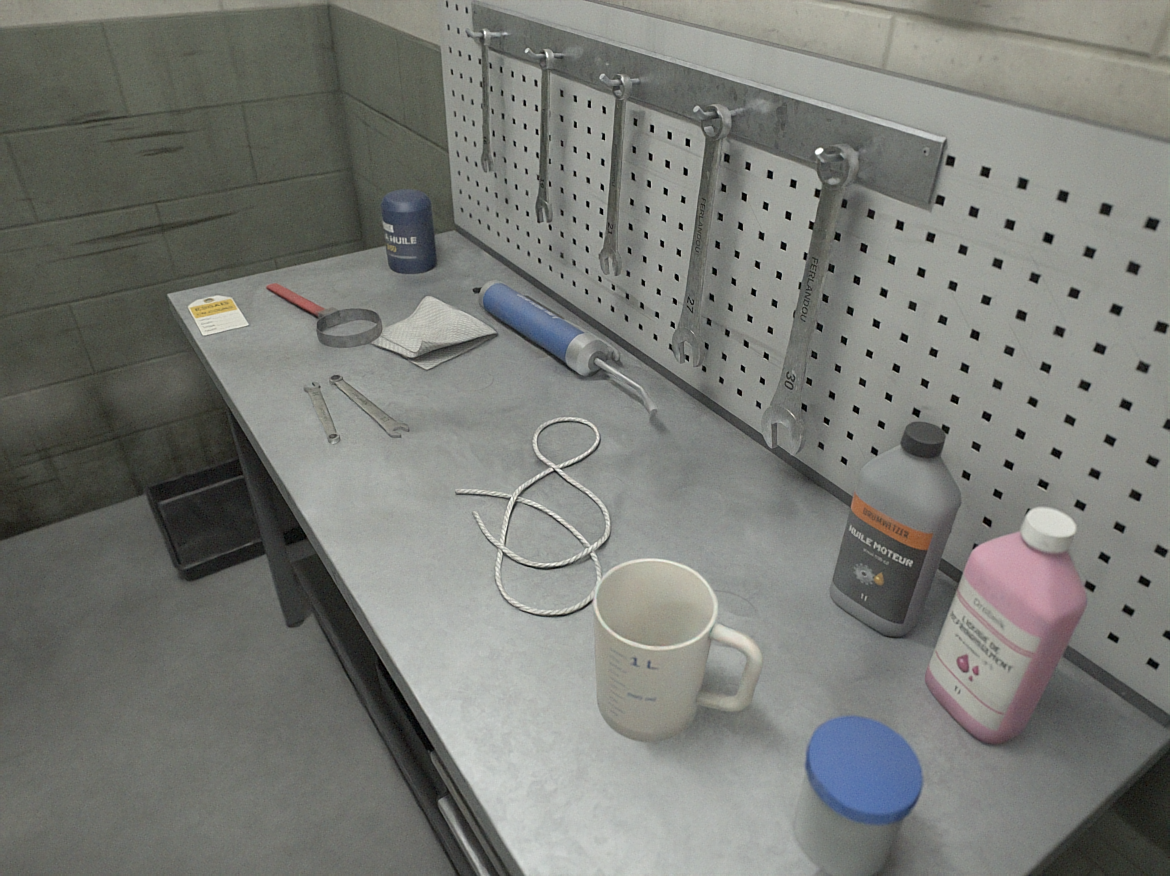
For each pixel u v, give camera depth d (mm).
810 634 896
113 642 1956
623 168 1234
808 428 1083
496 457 1143
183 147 2019
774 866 692
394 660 859
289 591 1940
